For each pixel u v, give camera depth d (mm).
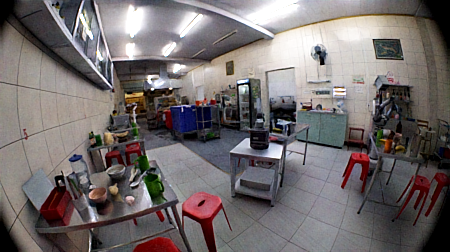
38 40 251
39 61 331
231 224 1146
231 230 1052
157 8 2096
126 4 1651
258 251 800
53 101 596
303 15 2396
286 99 6717
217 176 2104
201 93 9720
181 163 2616
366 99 2033
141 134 2046
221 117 6237
